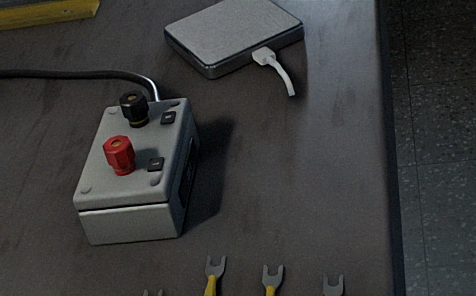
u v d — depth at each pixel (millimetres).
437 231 1768
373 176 587
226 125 668
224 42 736
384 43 763
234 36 741
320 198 581
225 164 630
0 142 713
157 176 566
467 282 1649
